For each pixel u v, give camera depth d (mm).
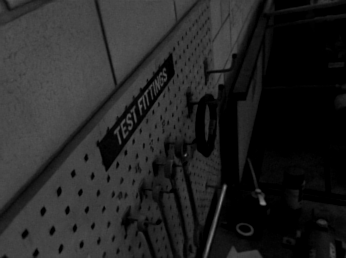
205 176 1066
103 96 504
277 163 1448
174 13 764
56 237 388
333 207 1106
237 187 1418
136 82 555
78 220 427
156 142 656
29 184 379
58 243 392
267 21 1736
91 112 478
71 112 434
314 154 1420
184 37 772
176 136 768
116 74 536
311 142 1491
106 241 498
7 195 344
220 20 1212
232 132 1276
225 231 1169
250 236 1117
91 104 476
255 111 1782
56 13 394
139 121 575
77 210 423
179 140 682
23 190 371
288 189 1098
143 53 625
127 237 564
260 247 1069
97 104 490
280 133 1621
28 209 342
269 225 1129
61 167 387
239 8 1562
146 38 633
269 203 1126
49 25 384
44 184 363
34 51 365
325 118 1613
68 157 398
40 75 377
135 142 567
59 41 403
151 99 617
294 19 2521
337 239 1006
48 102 392
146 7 623
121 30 542
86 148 432
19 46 345
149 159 629
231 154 1338
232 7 1400
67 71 421
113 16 515
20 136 355
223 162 1465
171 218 776
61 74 410
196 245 804
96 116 476
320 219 960
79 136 437
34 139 375
